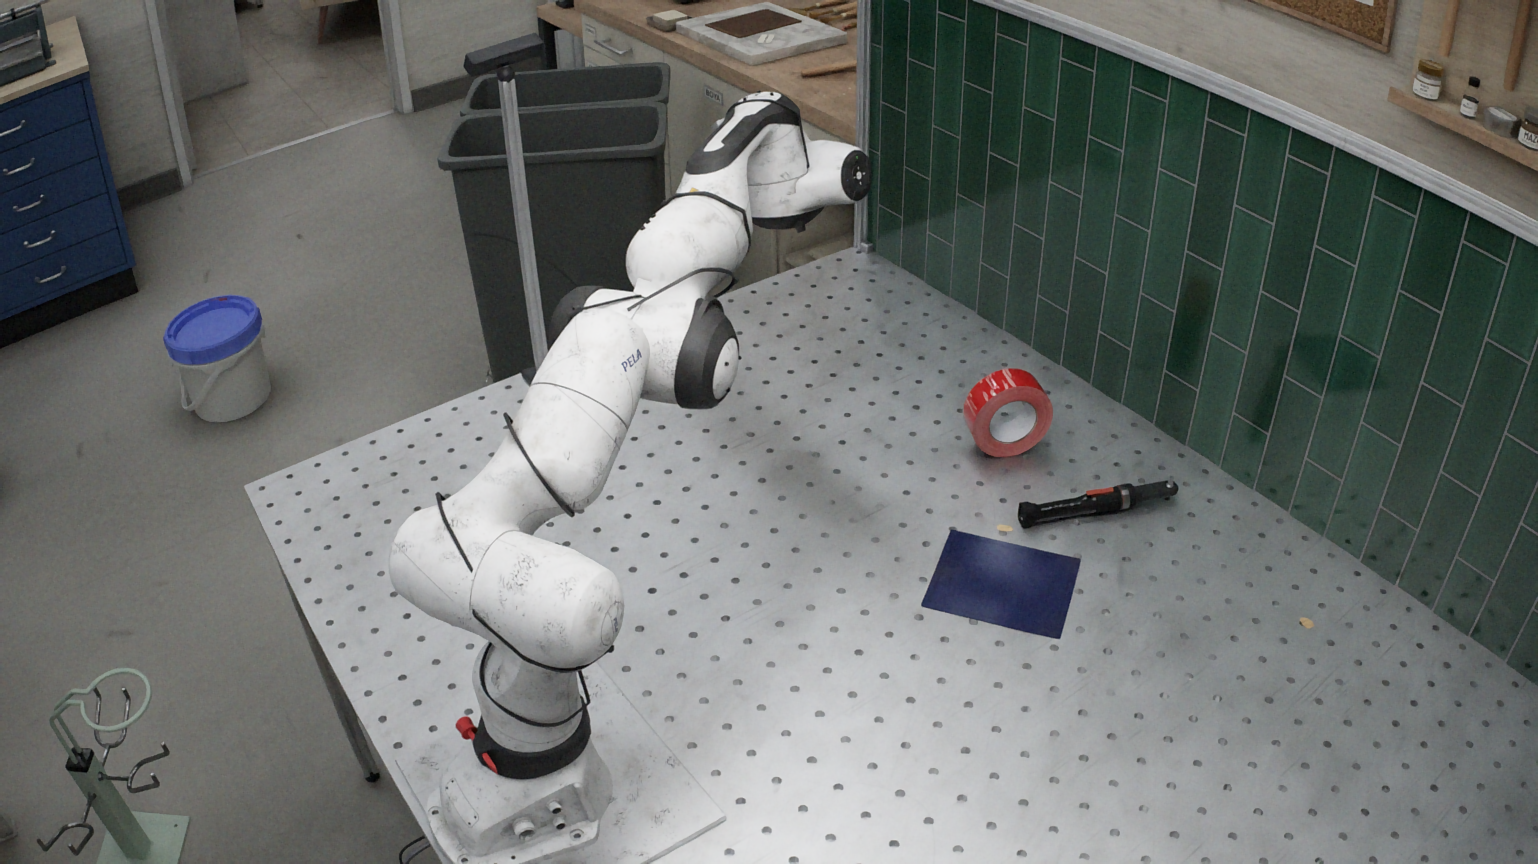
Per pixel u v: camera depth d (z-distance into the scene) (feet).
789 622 5.135
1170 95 5.349
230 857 6.667
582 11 11.167
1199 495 5.770
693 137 10.369
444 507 3.723
